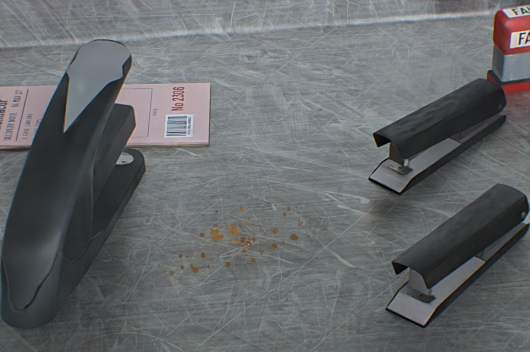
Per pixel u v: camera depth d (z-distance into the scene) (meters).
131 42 1.361
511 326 1.015
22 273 1.014
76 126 1.055
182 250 1.092
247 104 1.266
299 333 1.011
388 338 1.006
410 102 1.266
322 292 1.049
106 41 1.114
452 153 1.185
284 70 1.315
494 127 1.223
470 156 1.194
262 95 1.279
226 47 1.351
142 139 1.211
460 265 1.032
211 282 1.060
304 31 1.375
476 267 1.056
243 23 1.371
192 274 1.068
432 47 1.347
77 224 1.037
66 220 1.021
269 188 1.159
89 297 1.047
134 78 1.306
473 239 1.034
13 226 1.023
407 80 1.297
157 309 1.035
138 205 1.142
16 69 1.322
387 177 1.160
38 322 1.018
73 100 1.072
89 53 1.107
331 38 1.363
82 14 1.345
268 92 1.283
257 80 1.300
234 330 1.015
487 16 1.395
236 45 1.354
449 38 1.361
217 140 1.219
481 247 1.051
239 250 1.091
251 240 1.102
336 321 1.021
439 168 1.179
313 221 1.121
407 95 1.276
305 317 1.025
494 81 1.275
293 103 1.267
